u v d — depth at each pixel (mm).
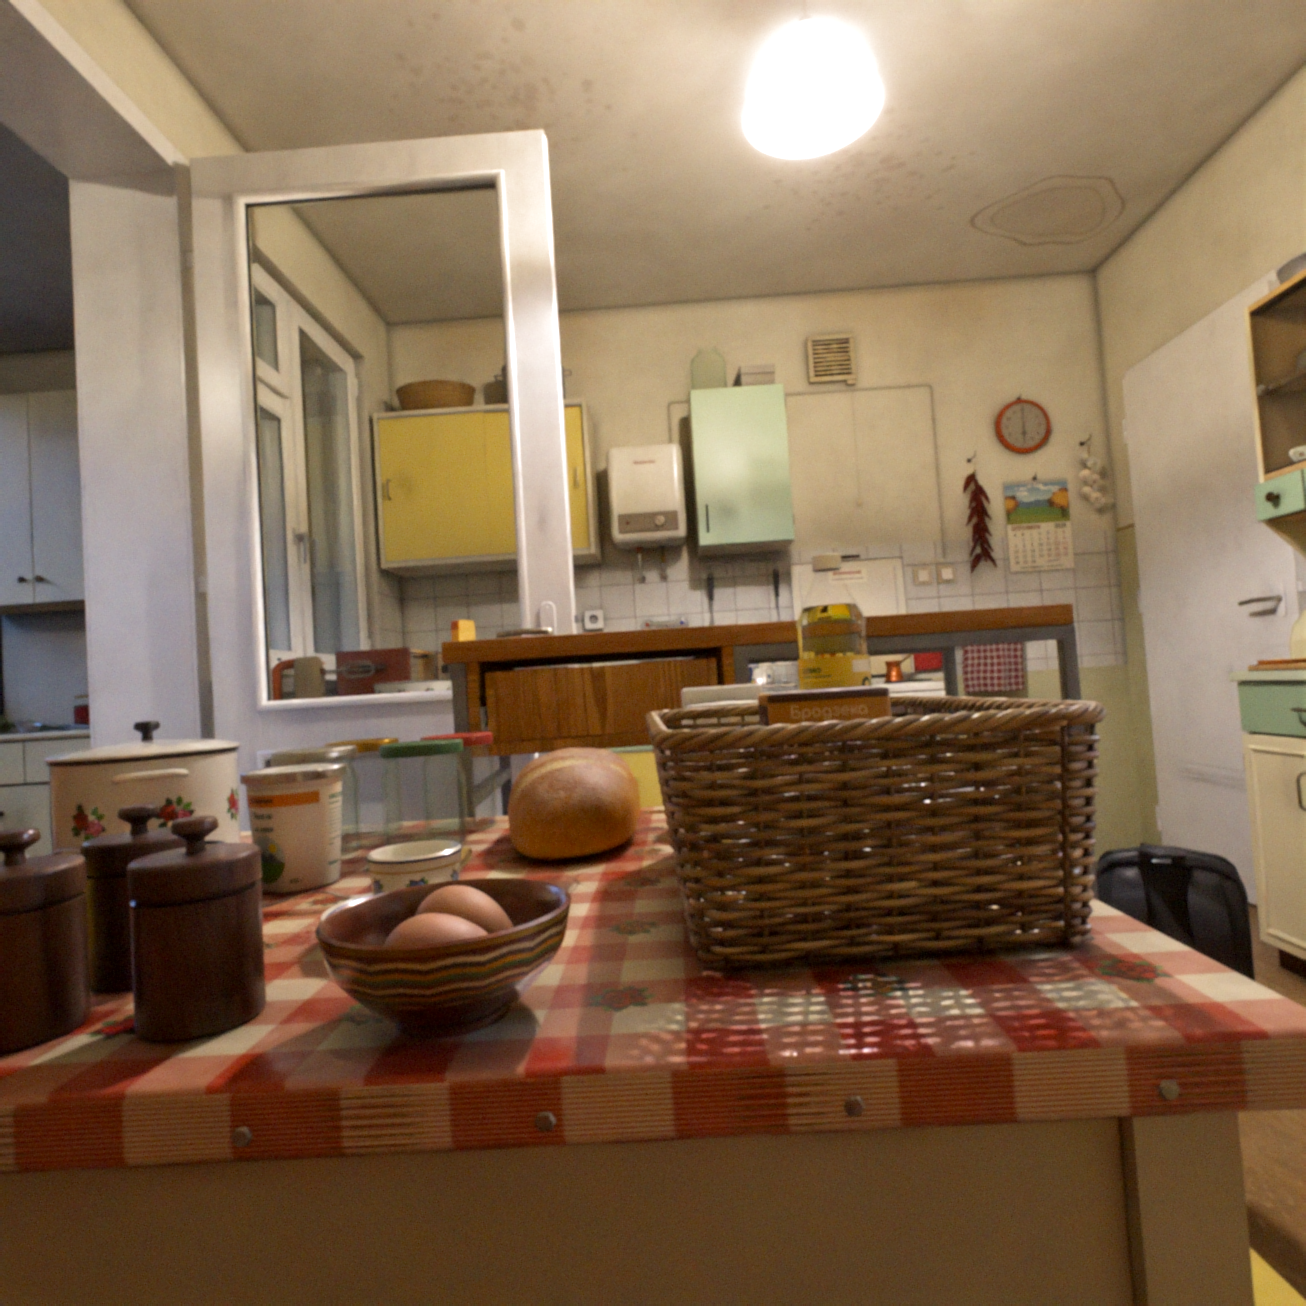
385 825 1013
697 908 424
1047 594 3580
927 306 3640
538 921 365
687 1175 366
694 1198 365
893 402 3629
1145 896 1848
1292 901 2129
